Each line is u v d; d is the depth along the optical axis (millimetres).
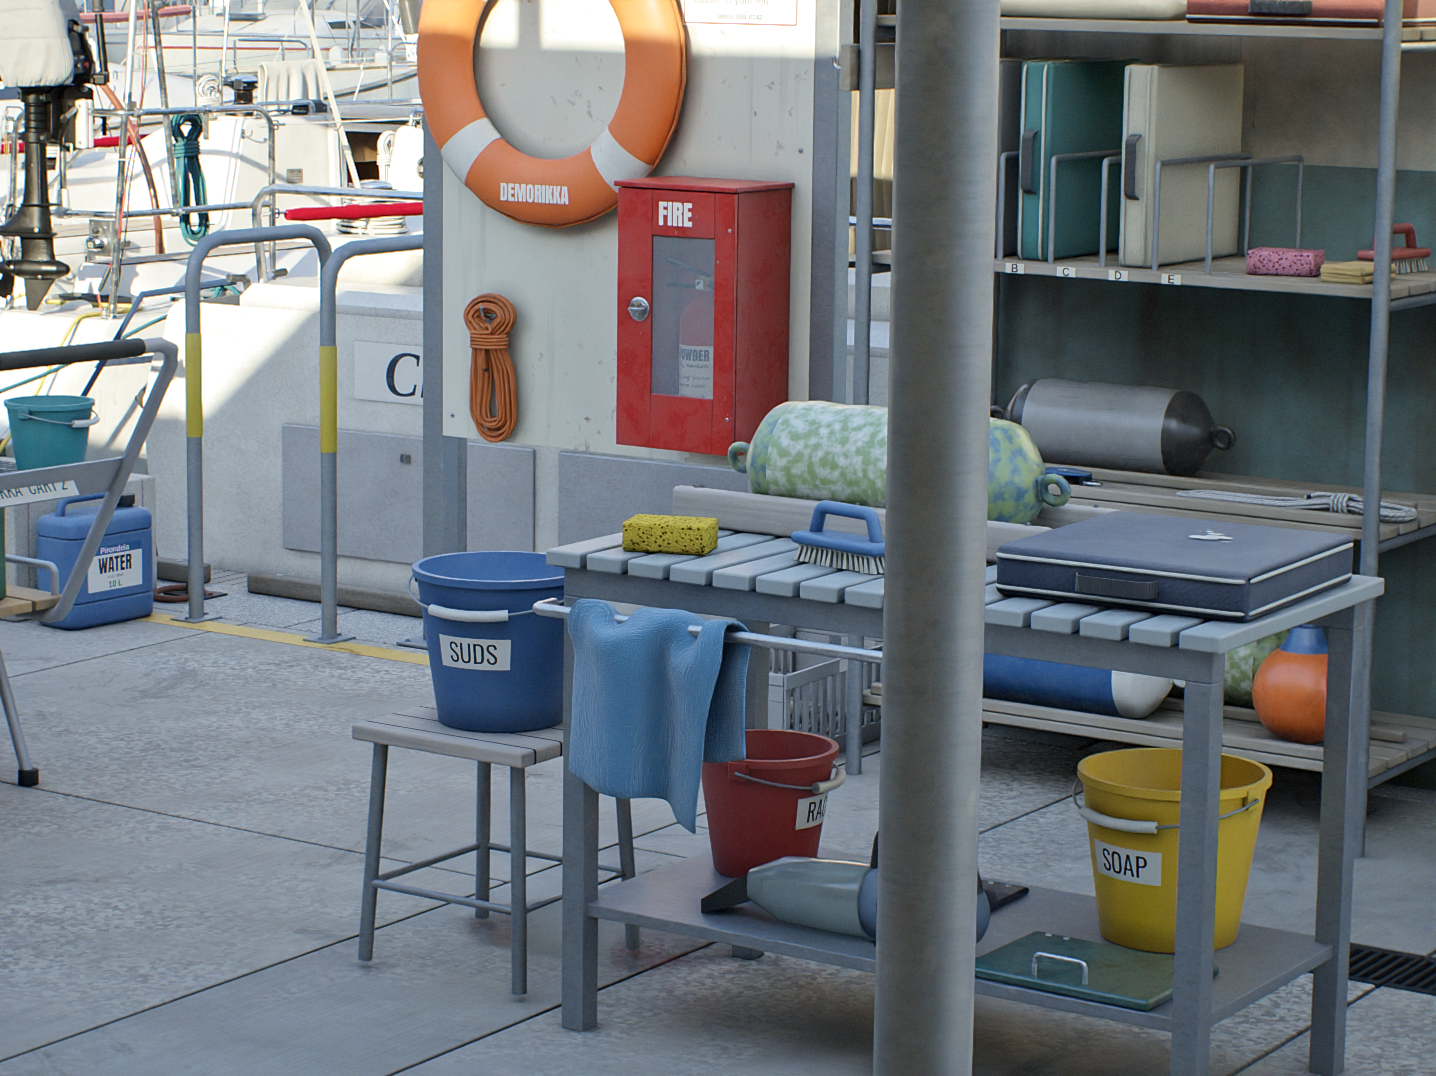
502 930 5789
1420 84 6672
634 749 4991
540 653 5433
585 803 5192
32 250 11292
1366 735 6299
